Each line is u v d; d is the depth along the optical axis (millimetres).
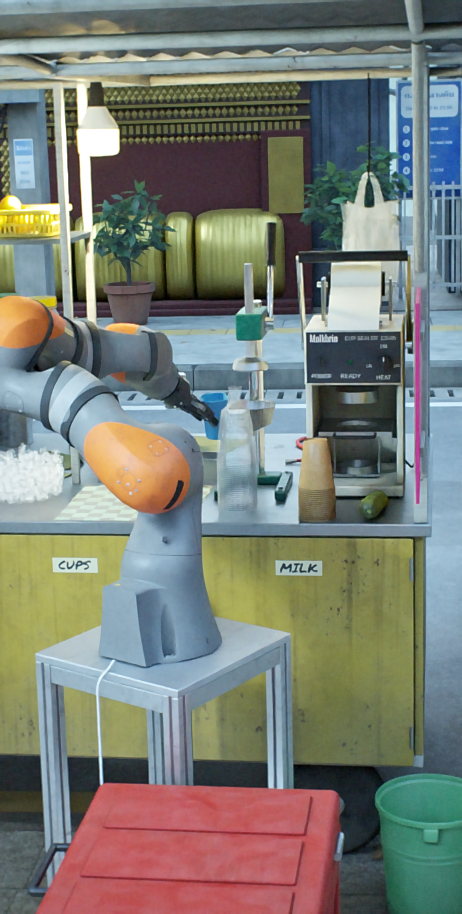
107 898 2450
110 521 3542
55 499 3763
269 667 3113
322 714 3566
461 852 3324
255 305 3772
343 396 3722
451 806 3514
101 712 3642
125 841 2642
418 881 3337
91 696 3637
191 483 3009
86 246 4047
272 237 3743
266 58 3275
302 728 3580
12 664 3648
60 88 3714
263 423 3704
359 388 3724
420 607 3499
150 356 3356
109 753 3660
